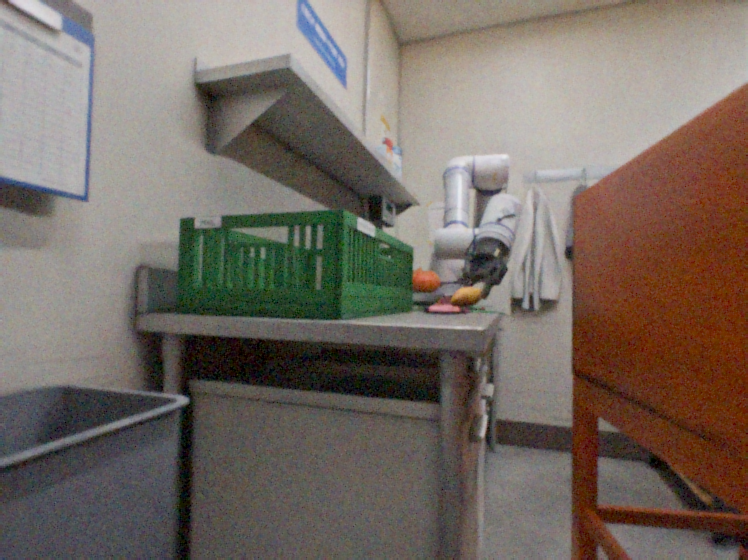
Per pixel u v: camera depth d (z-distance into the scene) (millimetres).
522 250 2477
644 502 1902
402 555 768
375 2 2419
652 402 757
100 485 501
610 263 937
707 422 611
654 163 765
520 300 2625
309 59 1648
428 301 1713
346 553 803
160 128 956
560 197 2570
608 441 2443
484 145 2727
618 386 888
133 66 886
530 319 2602
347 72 2026
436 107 2838
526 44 2664
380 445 788
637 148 2445
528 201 2537
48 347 730
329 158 1600
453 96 2803
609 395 938
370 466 793
